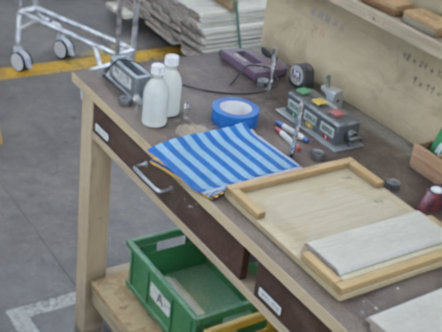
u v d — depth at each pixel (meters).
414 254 1.683
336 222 1.776
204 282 2.641
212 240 1.894
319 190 1.885
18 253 3.086
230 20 4.620
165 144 1.986
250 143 2.045
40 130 3.926
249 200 1.784
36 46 4.791
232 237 1.819
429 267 1.674
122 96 2.187
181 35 4.673
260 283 1.756
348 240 1.679
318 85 2.432
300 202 1.831
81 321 2.692
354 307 1.551
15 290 2.902
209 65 2.473
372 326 1.491
